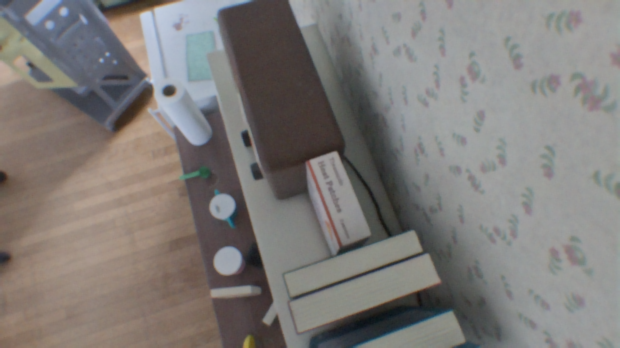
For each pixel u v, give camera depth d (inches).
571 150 7.57
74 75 67.20
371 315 20.11
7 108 87.33
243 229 45.54
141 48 92.82
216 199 43.28
